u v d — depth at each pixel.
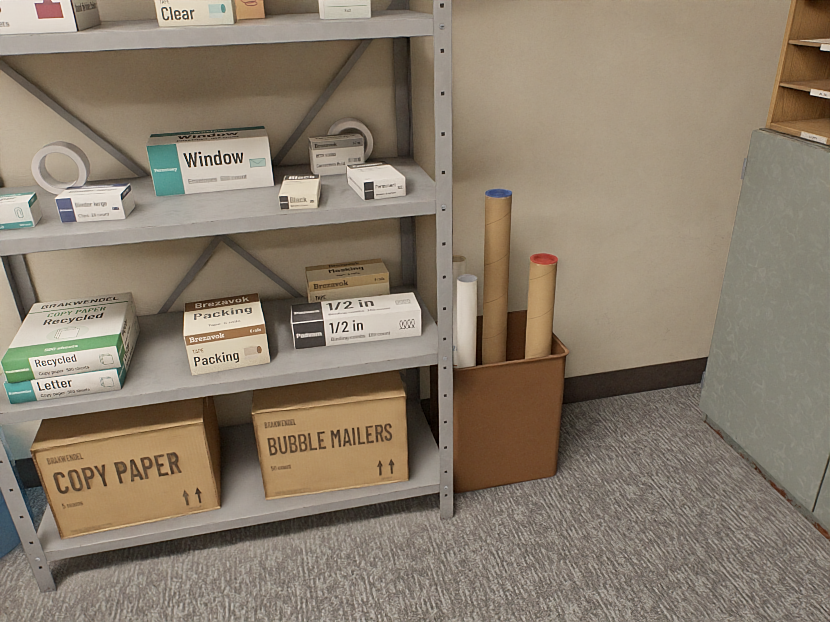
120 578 1.613
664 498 1.806
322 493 1.684
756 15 1.782
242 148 1.449
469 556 1.644
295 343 1.559
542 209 1.890
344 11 1.269
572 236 1.949
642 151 1.881
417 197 1.393
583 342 2.123
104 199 1.294
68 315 1.525
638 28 1.728
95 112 1.537
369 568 1.619
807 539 1.664
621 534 1.695
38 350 1.382
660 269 2.066
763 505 1.773
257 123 1.624
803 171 1.560
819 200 1.524
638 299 2.097
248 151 1.455
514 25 1.657
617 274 2.040
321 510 1.659
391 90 1.660
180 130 1.593
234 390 1.462
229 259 1.755
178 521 1.610
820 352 1.576
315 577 1.599
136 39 1.133
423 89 1.676
